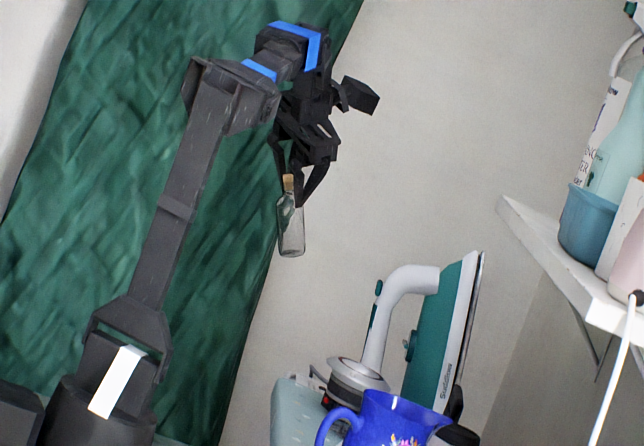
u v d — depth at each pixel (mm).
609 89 2301
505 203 2321
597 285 1796
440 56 2845
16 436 1992
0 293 2773
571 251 1960
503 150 2865
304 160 2385
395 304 2656
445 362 2629
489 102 2856
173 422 2838
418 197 2871
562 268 1850
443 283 2648
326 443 2316
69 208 2768
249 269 2778
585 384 2371
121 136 2778
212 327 2814
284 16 2740
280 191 2770
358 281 2885
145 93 2759
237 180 2770
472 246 2883
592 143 2300
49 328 2788
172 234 2032
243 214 2795
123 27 2758
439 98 2853
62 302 2790
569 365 2495
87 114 2754
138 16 2760
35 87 2834
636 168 2156
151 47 2752
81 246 2789
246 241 2794
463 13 2838
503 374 2909
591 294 1691
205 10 2735
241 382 2899
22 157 2846
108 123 2778
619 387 2203
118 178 2781
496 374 2909
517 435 2661
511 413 2754
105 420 2002
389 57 2843
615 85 2289
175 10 2732
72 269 2789
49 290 2777
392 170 2865
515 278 2891
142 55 2761
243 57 2739
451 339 2631
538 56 2849
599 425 1671
